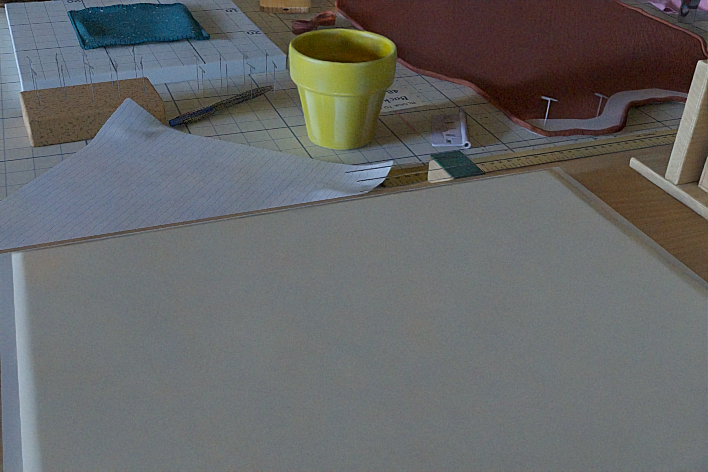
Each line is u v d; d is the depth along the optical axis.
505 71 0.975
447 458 0.302
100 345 0.348
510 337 0.366
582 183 0.528
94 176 0.710
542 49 1.052
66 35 0.971
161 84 0.903
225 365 0.341
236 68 0.930
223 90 0.896
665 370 0.351
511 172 0.536
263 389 0.330
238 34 1.003
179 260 0.407
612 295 0.398
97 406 0.317
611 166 0.551
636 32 1.134
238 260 0.409
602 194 0.516
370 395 0.330
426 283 0.400
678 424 0.323
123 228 0.638
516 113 0.867
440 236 0.438
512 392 0.335
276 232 0.434
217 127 0.812
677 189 0.511
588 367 0.351
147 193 0.688
